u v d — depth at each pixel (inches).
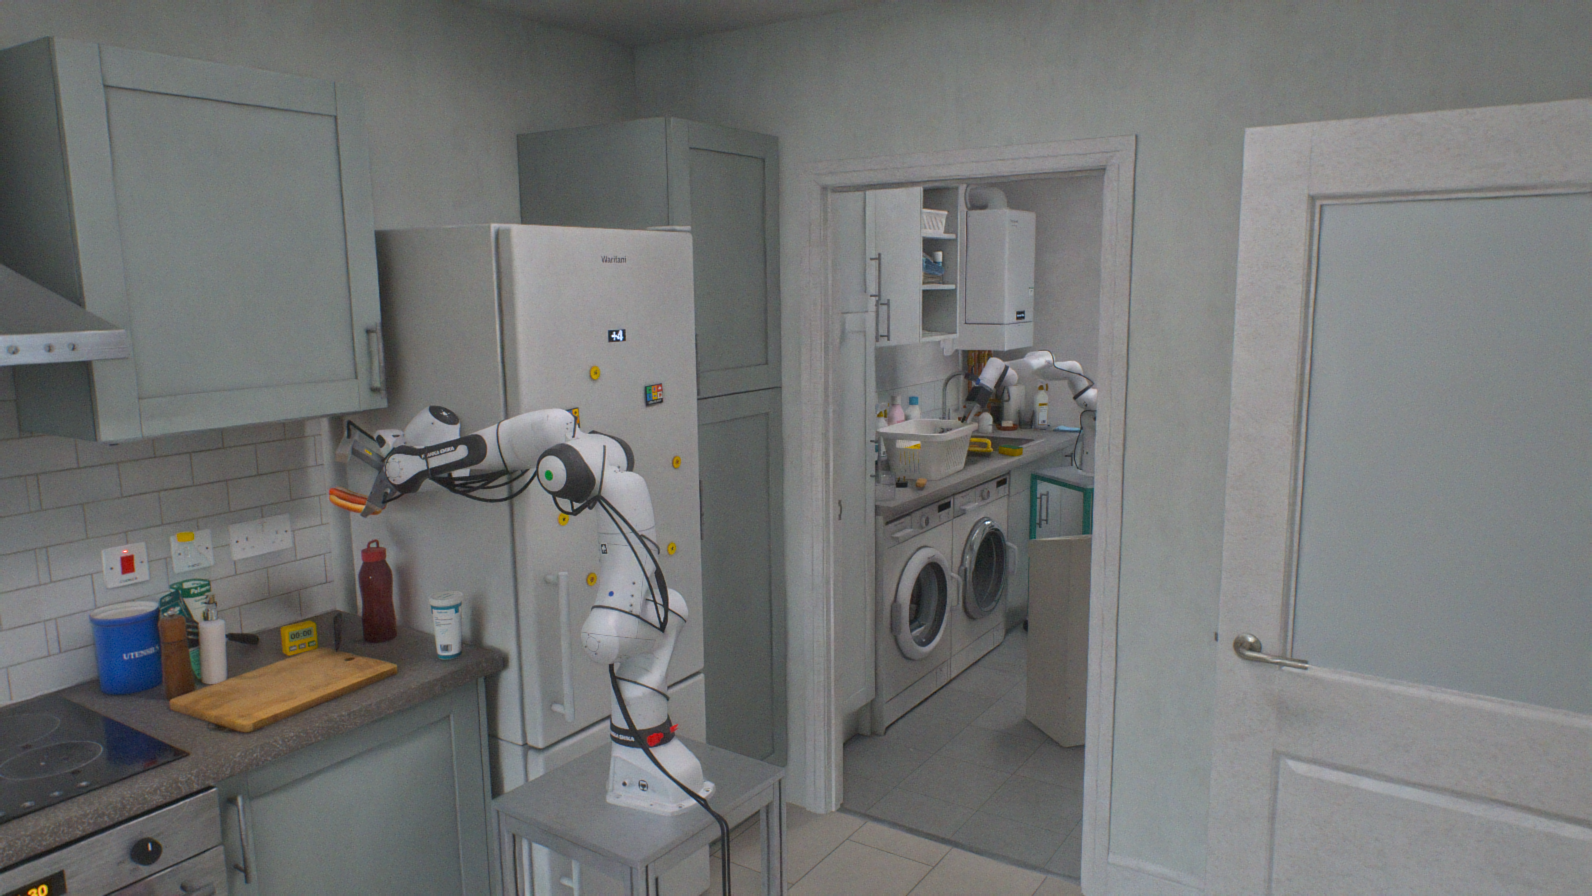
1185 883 111.13
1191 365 104.03
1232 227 100.22
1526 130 68.03
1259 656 79.68
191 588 90.57
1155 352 105.75
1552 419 69.80
